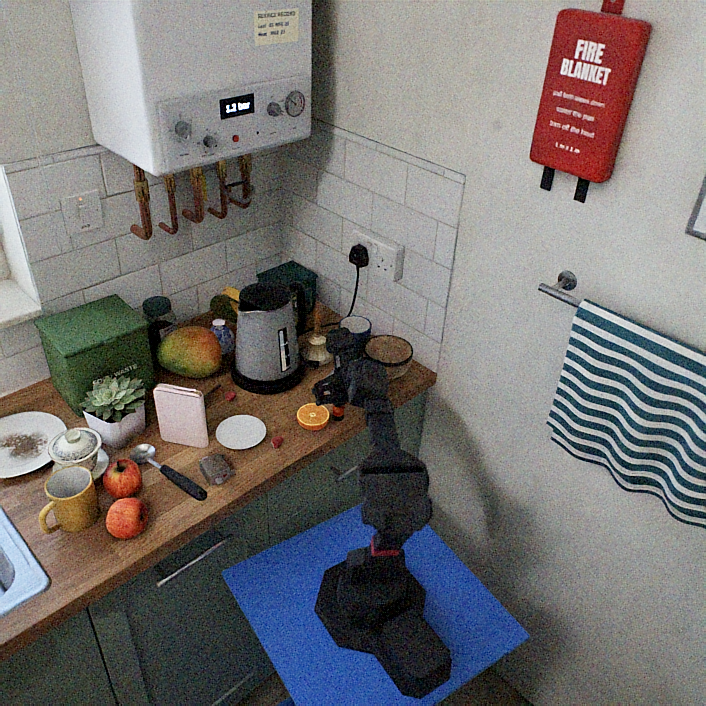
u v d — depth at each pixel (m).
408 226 1.536
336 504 1.660
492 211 1.360
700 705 1.458
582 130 1.111
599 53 1.044
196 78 1.236
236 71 1.289
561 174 1.217
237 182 1.607
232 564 1.453
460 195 1.393
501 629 1.254
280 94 1.373
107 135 1.350
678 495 1.186
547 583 1.670
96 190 1.456
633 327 1.148
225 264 1.821
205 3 1.184
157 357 1.563
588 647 1.650
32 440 1.404
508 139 1.269
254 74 1.320
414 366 1.680
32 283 1.467
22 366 1.529
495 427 1.593
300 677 1.164
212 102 1.270
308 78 1.406
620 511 1.415
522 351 1.443
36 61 1.275
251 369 1.546
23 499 1.282
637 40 0.999
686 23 0.980
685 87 1.013
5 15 1.206
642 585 1.448
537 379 1.442
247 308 1.582
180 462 1.379
